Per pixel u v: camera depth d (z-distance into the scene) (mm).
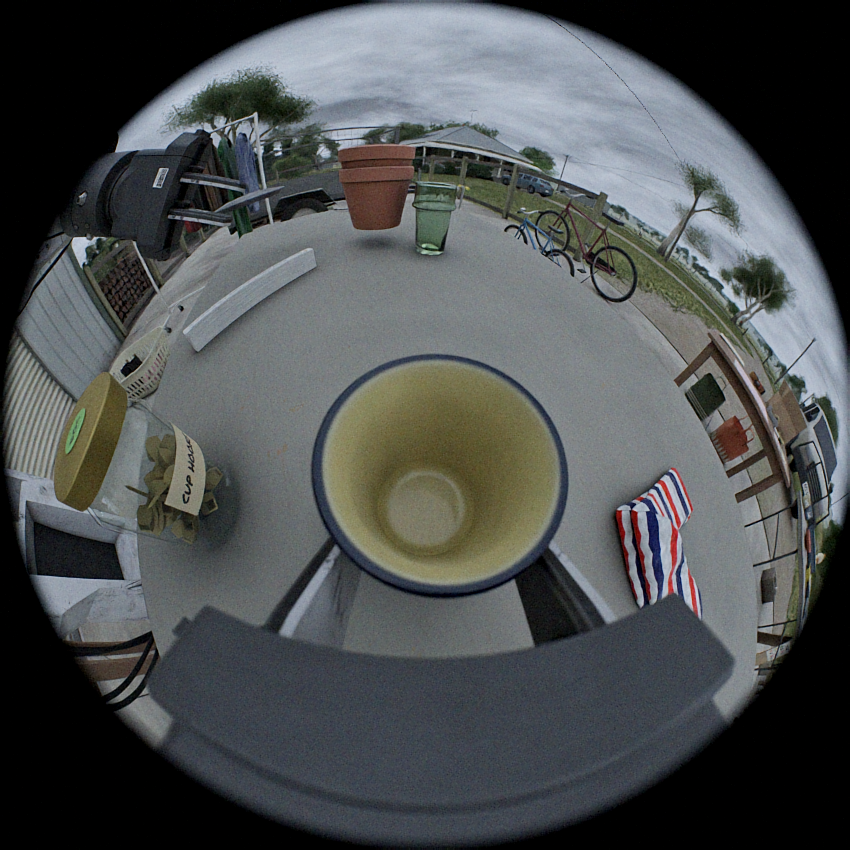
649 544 121
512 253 419
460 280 318
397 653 108
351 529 62
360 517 79
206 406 181
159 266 2761
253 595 113
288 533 140
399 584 52
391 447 126
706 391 1221
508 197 3136
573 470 182
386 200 284
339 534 56
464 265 350
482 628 120
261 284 256
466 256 375
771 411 461
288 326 242
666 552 116
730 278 9405
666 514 146
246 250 400
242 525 136
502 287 322
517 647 112
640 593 118
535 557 57
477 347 243
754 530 764
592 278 2108
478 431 114
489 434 109
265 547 132
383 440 114
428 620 122
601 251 1791
